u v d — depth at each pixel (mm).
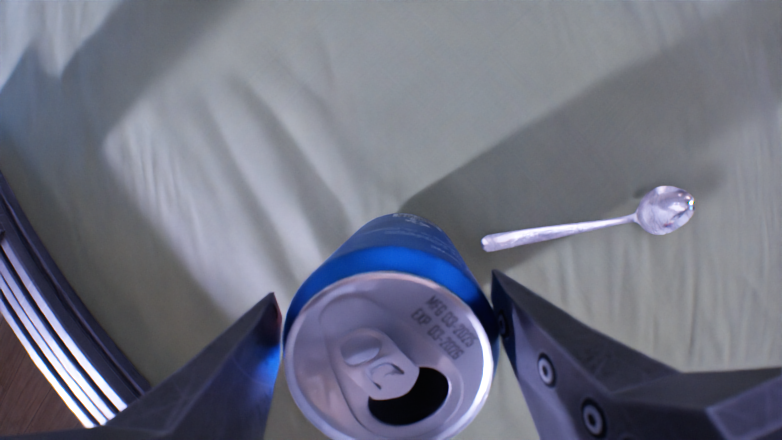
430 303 92
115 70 209
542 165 203
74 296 220
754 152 195
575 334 72
